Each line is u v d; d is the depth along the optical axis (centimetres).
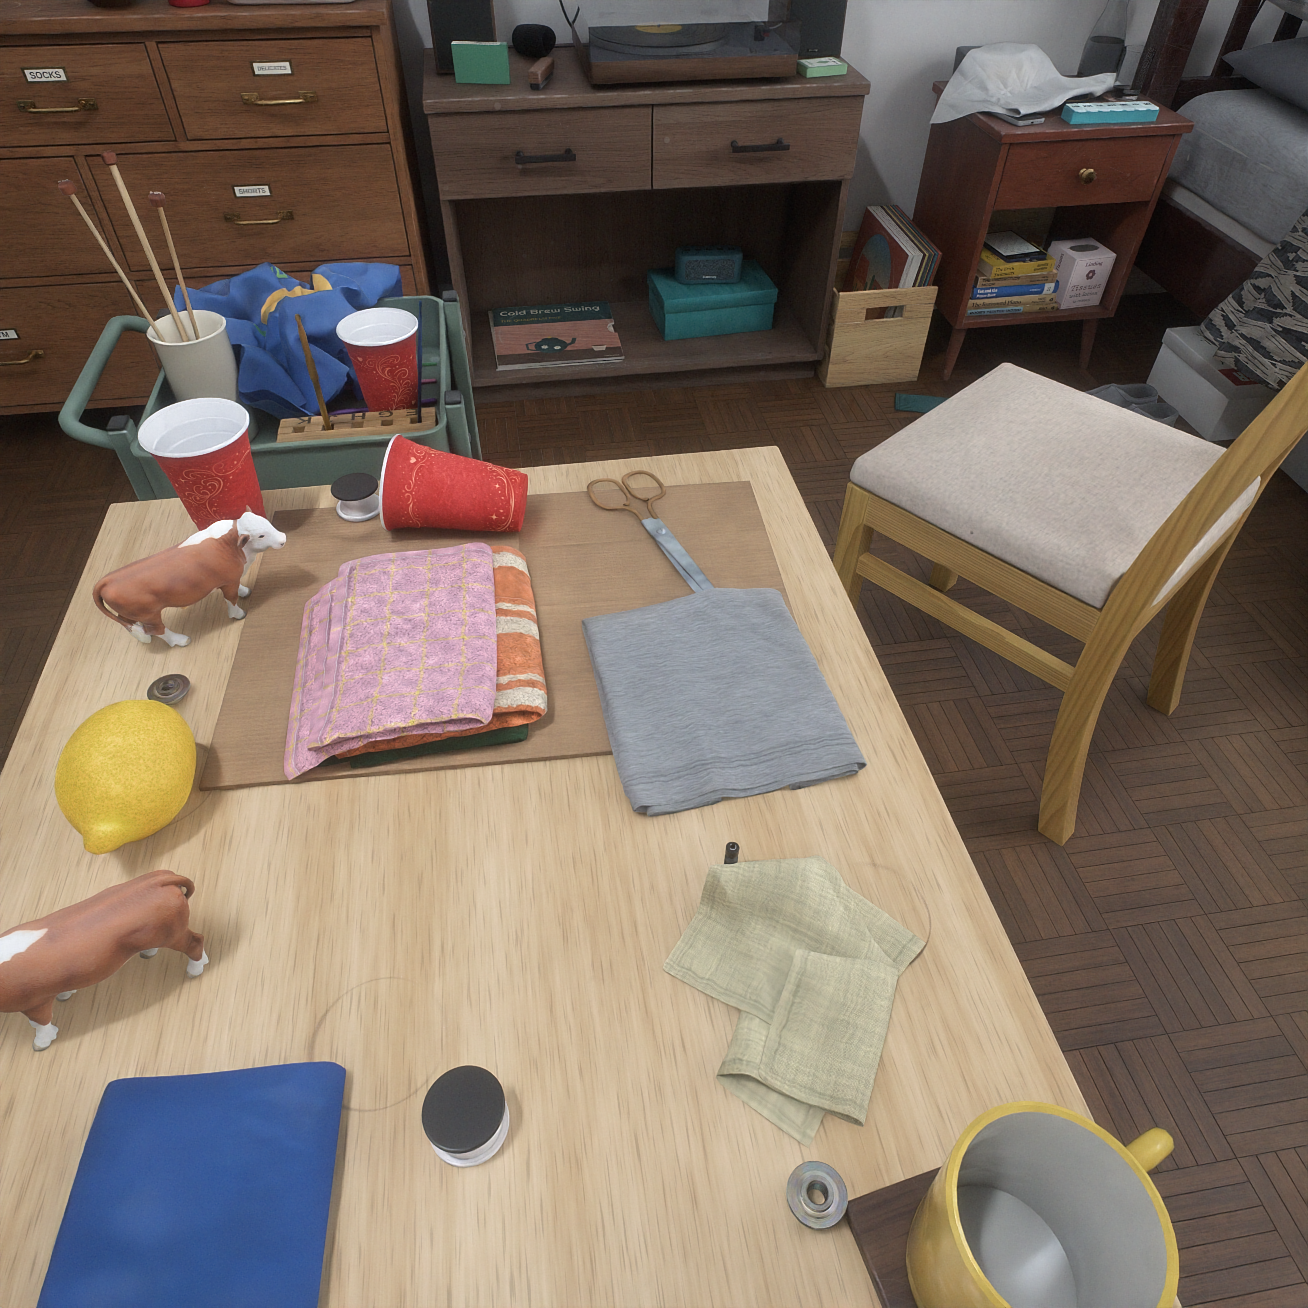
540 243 241.4
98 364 92.1
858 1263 42.3
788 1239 43.0
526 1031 49.6
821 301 228.8
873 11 218.7
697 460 87.5
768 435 225.6
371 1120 46.5
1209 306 217.9
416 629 65.3
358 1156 45.3
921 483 129.9
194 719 64.7
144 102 169.1
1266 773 154.4
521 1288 41.6
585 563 76.1
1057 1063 48.6
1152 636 177.2
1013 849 143.8
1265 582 188.4
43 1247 42.6
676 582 74.5
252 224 182.5
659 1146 45.7
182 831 58.3
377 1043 49.1
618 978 51.7
